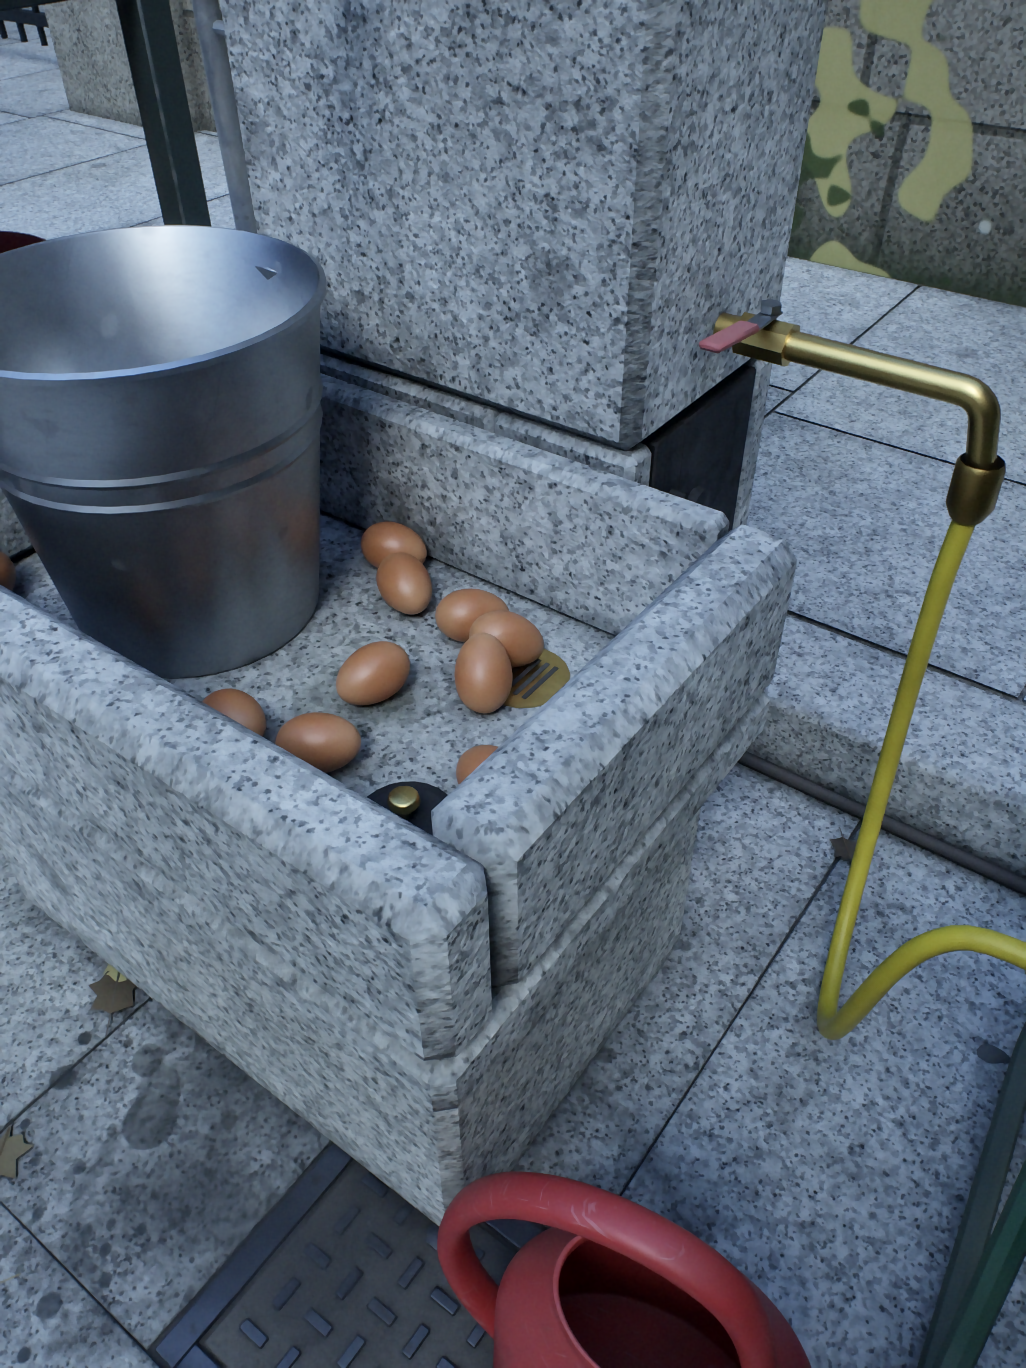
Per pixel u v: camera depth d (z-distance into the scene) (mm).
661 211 661
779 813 1175
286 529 762
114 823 646
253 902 576
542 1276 647
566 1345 612
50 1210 859
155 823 602
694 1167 881
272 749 562
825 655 1227
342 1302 809
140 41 1074
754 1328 555
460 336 798
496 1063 733
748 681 727
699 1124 909
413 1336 788
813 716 1154
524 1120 842
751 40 669
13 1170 881
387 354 855
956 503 745
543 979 619
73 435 637
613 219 669
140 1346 788
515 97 664
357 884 498
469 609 805
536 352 763
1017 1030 973
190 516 696
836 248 2149
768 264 825
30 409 627
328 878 505
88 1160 889
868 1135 900
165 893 662
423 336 821
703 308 762
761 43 681
